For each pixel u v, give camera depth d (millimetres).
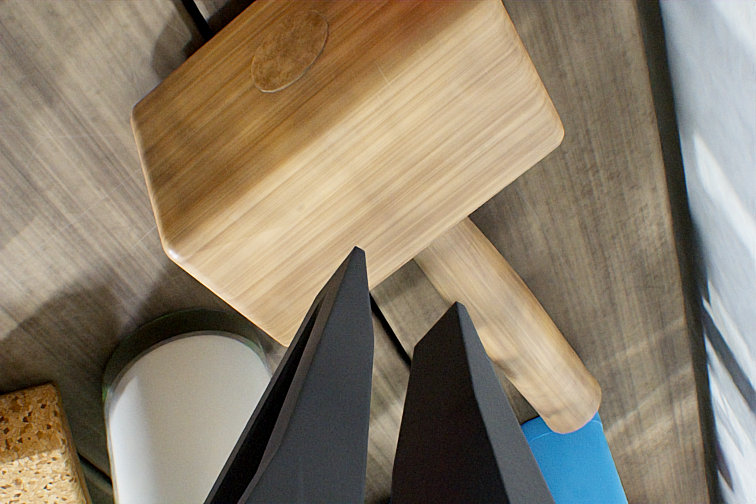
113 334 386
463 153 299
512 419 122
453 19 262
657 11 391
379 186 294
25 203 328
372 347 115
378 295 428
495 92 286
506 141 303
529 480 116
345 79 270
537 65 371
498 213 420
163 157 293
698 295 548
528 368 450
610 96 397
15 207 327
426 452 127
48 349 378
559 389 478
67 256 351
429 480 125
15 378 382
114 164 331
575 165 418
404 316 445
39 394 384
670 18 378
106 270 362
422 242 322
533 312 426
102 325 380
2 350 370
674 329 544
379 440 508
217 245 284
